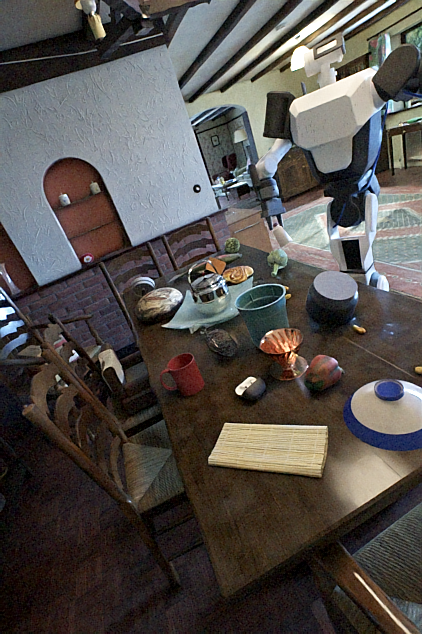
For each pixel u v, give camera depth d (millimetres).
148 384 1463
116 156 2464
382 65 966
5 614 1377
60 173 2476
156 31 2277
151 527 1238
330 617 788
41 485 1956
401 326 929
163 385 992
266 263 1723
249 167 1433
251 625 1079
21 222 2392
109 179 2498
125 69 2308
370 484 583
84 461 931
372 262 1378
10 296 2585
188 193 2731
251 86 6261
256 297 1106
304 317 1142
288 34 4037
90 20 1119
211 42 3248
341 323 1025
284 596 1116
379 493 565
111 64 2273
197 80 4735
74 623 1259
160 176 2614
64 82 2217
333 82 1069
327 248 3728
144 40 2270
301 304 1228
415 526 771
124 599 1271
